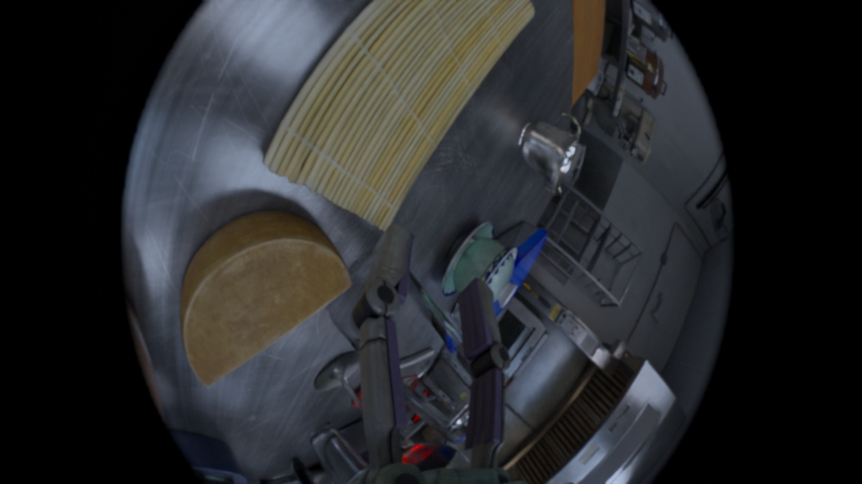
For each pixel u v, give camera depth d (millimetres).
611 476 861
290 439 287
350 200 151
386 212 181
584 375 2110
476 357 105
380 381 60
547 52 247
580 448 1129
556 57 273
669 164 1613
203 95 57
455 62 150
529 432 2271
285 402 225
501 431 69
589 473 987
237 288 94
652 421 845
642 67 827
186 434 86
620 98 1169
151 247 56
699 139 872
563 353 2354
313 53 90
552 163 281
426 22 114
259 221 105
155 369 59
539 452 1986
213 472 87
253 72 73
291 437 286
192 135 61
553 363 2377
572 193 2663
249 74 71
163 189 56
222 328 92
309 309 144
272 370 183
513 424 2380
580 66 603
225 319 93
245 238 94
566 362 2313
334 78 98
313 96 96
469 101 199
